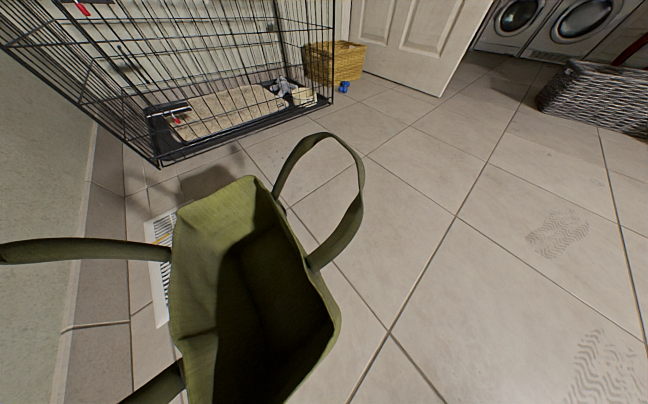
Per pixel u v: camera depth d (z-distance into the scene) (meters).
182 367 0.142
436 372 0.293
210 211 0.276
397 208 0.524
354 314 0.342
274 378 0.258
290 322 0.326
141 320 0.323
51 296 0.255
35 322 0.227
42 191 0.330
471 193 0.580
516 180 0.634
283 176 0.251
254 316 0.292
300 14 1.106
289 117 0.866
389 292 0.371
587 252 0.453
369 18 1.254
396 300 0.361
